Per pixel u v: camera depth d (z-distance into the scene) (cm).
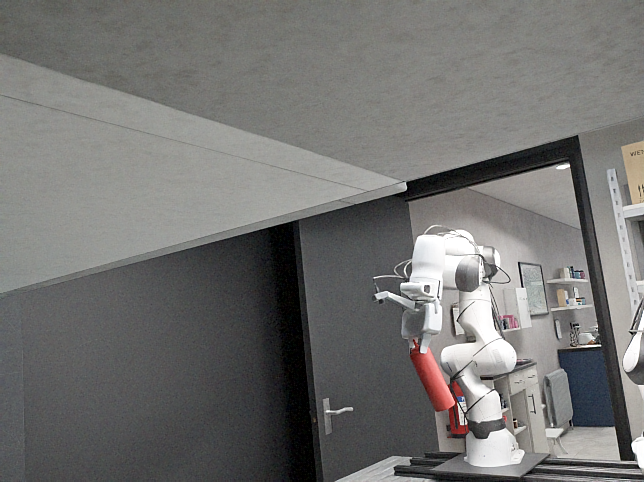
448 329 440.1
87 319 203.6
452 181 312.6
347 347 263.8
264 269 283.6
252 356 266.3
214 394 244.1
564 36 12.4
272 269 288.4
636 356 129.8
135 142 16.2
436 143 19.0
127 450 206.9
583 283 832.8
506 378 447.9
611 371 257.8
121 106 13.7
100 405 201.7
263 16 10.5
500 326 191.7
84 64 11.6
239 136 16.5
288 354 286.7
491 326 187.2
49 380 188.8
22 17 9.8
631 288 217.6
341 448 247.7
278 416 273.1
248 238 278.2
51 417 187.2
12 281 40.5
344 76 13.3
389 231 311.6
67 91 12.7
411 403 298.0
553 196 603.7
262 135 16.7
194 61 11.9
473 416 182.0
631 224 253.9
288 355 286.6
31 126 14.3
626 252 220.2
